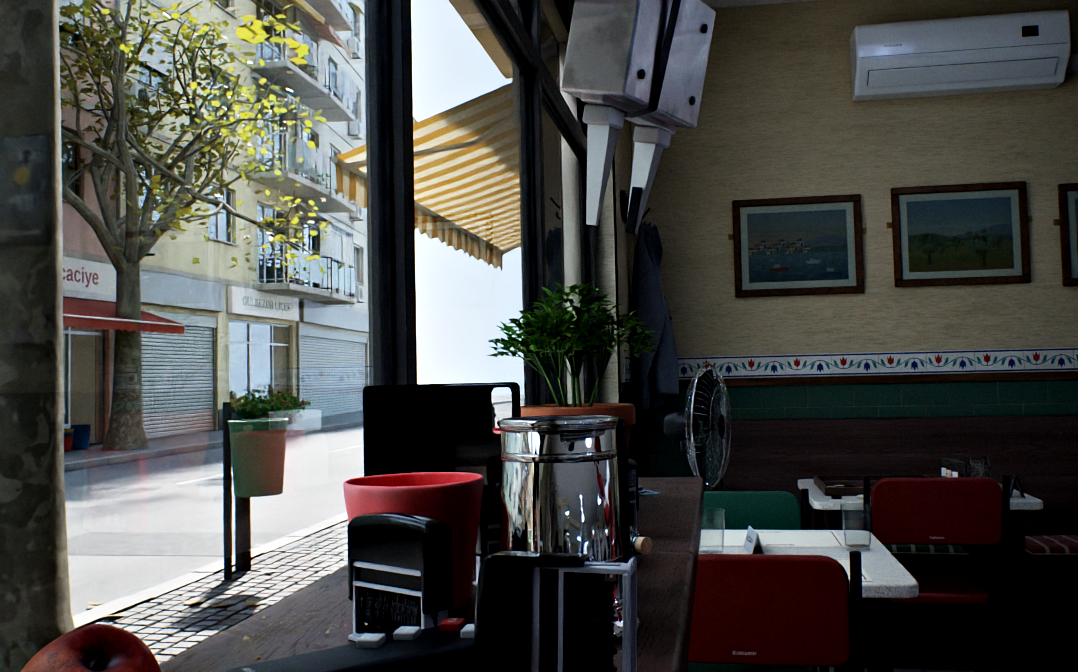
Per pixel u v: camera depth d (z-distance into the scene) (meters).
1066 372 4.359
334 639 0.679
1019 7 4.473
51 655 0.437
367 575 0.674
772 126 4.629
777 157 4.618
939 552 3.969
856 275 4.513
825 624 1.878
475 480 0.751
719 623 1.914
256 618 0.744
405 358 1.468
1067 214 4.375
